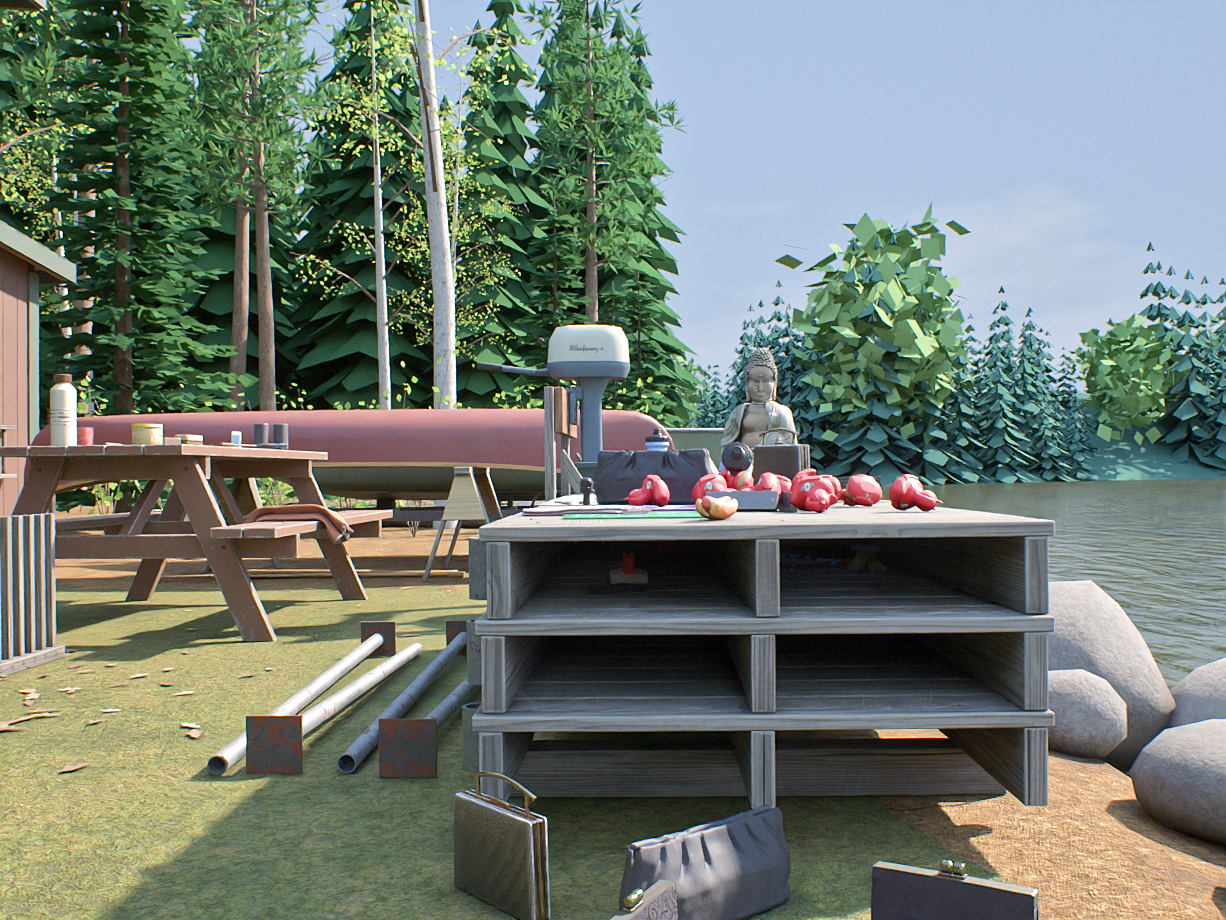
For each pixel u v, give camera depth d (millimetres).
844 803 2066
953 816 1978
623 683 2016
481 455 6474
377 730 2515
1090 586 3083
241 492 7292
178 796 2145
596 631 1764
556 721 1748
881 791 2107
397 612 5008
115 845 1856
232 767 2360
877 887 1427
